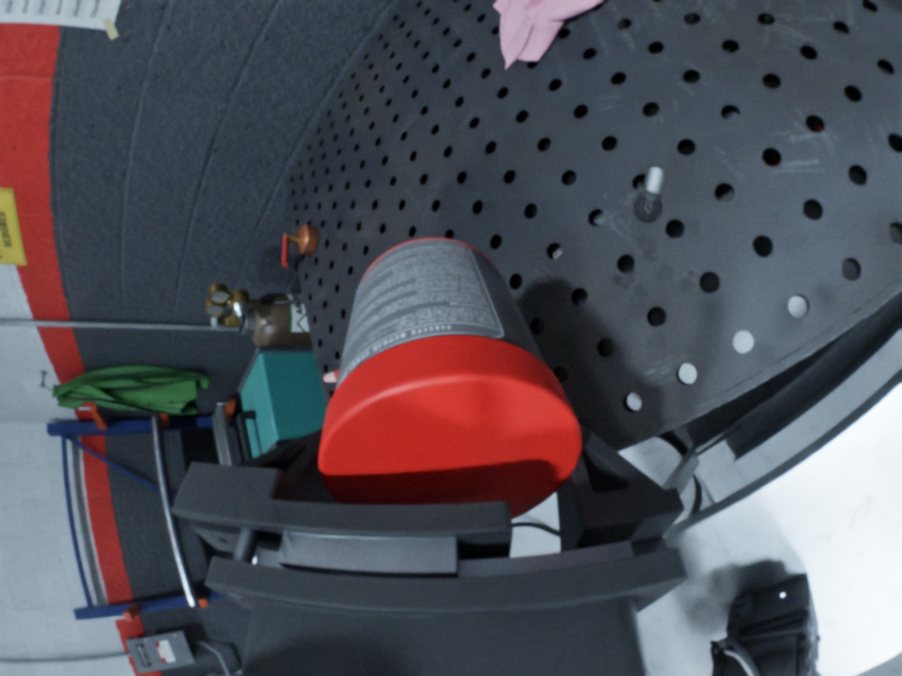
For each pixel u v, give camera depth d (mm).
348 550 71
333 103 683
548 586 61
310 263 694
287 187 828
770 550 285
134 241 791
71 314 848
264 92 640
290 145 796
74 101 394
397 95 517
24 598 692
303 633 56
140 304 1003
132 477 1519
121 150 561
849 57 131
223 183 799
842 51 134
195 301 1133
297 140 792
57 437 1287
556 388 96
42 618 716
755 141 205
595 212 311
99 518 1285
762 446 657
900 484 187
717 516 336
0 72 210
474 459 99
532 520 1371
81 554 1101
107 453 1493
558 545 1283
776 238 202
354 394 88
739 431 774
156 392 1294
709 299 240
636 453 1108
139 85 467
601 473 114
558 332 331
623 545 72
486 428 92
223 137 687
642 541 104
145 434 1721
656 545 101
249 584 61
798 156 183
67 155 474
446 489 106
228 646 1393
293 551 70
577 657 51
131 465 1573
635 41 263
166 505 1490
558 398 91
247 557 71
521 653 53
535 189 347
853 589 198
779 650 158
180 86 525
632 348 283
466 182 411
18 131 337
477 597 60
